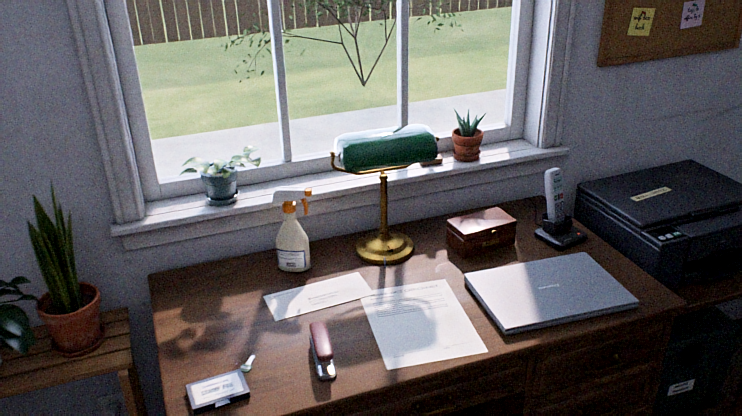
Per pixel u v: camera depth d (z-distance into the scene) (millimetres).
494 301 1529
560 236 1782
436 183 1901
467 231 1714
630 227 1800
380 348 1427
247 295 1611
